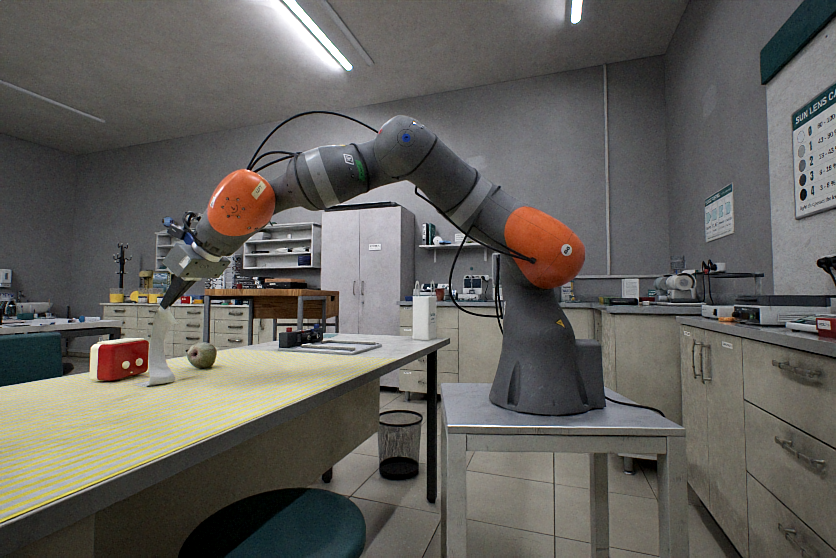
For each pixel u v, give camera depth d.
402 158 0.828
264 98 4.332
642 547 1.486
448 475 0.777
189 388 0.858
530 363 0.887
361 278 3.942
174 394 0.806
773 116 1.753
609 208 3.599
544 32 3.226
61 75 3.889
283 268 4.629
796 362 0.983
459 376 3.305
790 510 1.021
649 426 0.779
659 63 3.517
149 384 0.865
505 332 0.959
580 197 3.684
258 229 0.914
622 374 2.103
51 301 5.802
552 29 3.189
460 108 4.109
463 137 4.085
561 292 3.507
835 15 1.364
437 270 4.113
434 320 1.876
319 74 3.855
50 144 5.694
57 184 5.889
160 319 0.942
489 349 3.232
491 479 2.029
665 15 3.025
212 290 1.998
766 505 1.130
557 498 1.842
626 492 1.900
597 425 0.783
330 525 0.747
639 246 3.504
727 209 2.281
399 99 4.343
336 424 1.523
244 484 1.067
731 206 2.230
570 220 3.704
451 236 4.080
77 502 0.406
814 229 1.490
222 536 0.712
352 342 1.570
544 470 2.134
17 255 5.438
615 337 2.122
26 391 0.827
